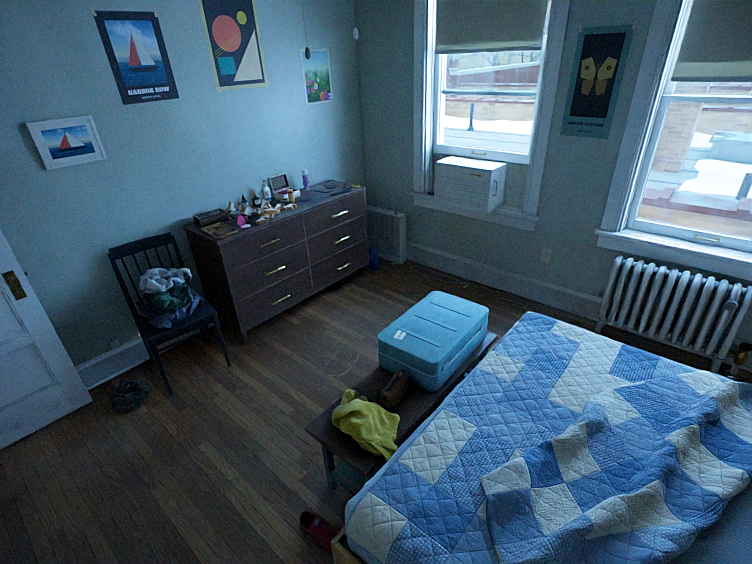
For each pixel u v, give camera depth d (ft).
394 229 12.663
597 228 9.204
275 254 9.590
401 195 12.677
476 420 5.192
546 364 6.046
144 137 8.133
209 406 8.145
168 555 5.712
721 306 8.267
